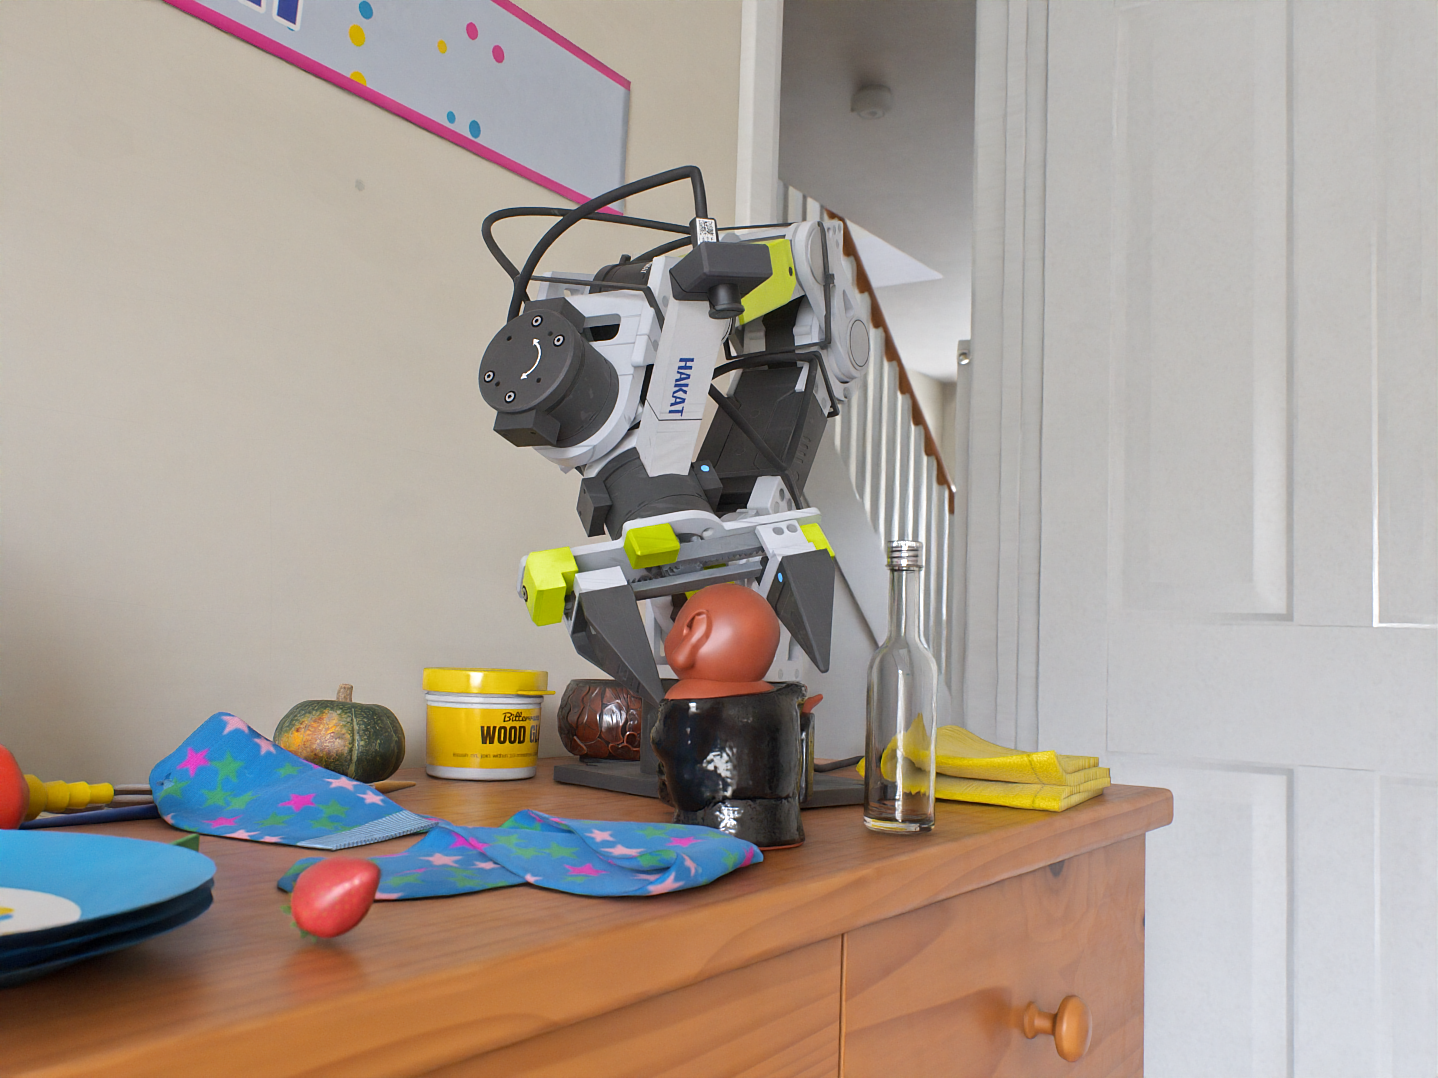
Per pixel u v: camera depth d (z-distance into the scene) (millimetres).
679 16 1215
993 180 2073
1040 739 1912
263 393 834
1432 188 1692
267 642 833
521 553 1028
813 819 698
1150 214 1892
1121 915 881
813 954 546
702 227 618
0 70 700
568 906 449
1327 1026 1675
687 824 588
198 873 378
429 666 946
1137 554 1865
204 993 327
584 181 1093
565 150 1074
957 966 663
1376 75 1739
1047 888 769
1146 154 1904
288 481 848
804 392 841
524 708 842
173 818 589
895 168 4055
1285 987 1716
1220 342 1822
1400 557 1682
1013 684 1973
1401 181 1718
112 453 749
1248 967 1735
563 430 666
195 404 793
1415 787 1653
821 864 554
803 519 700
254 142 831
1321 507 1730
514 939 397
